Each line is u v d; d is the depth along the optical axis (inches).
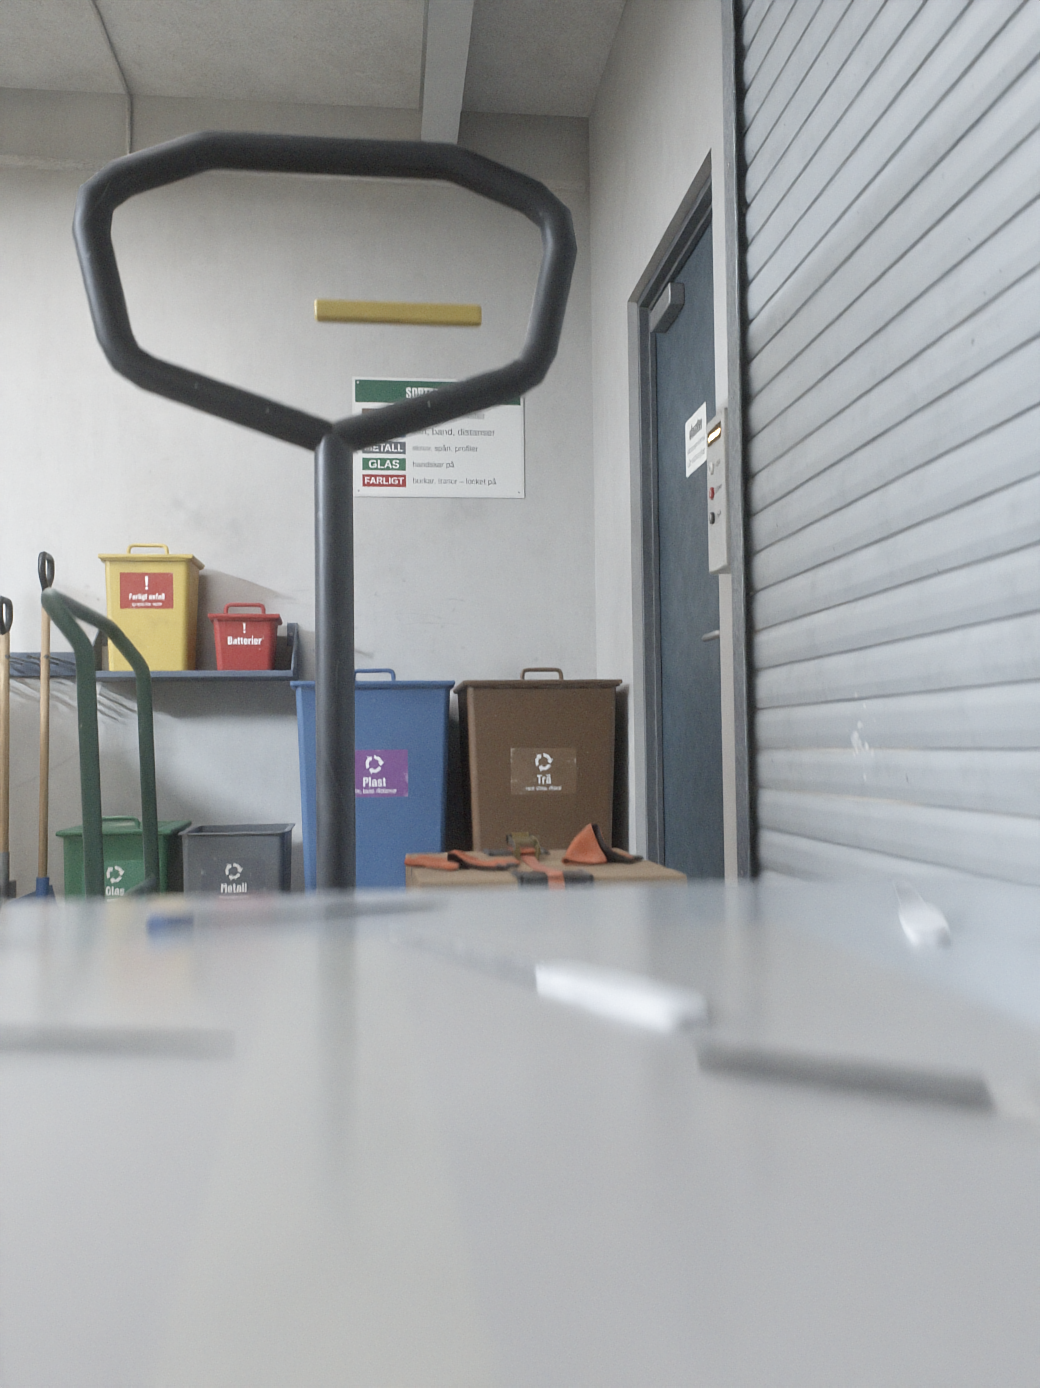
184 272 163.33
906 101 62.49
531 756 143.43
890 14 64.42
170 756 160.45
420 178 40.15
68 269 161.61
